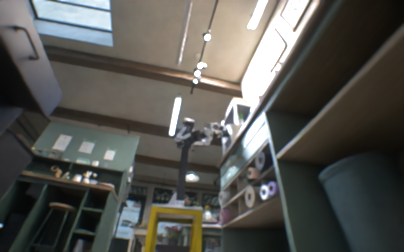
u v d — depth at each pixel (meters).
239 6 2.451
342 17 0.613
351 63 0.758
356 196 0.471
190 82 3.266
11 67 0.572
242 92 3.416
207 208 3.641
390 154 0.496
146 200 6.270
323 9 0.598
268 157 0.826
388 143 0.677
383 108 0.523
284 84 0.818
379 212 0.417
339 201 0.516
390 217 0.399
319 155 0.746
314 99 0.933
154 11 2.515
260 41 2.807
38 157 2.475
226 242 1.139
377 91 0.472
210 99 3.836
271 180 0.877
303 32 0.679
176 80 3.235
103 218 1.910
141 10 2.499
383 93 0.477
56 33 2.798
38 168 2.481
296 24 1.825
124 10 2.491
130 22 2.630
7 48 0.506
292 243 0.553
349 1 0.570
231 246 1.129
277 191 0.703
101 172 2.726
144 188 6.783
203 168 5.929
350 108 0.528
